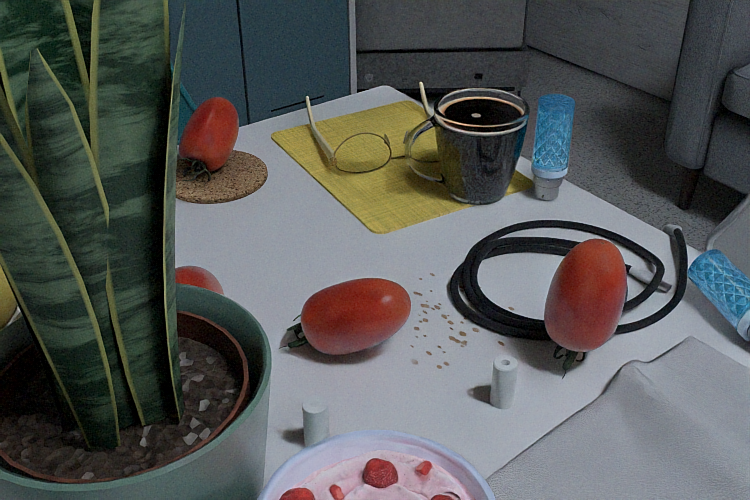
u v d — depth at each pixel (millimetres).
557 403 584
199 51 1984
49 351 372
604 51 2915
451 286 685
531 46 3180
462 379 605
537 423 569
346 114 962
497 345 635
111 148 334
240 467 413
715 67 1956
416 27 2650
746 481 509
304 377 608
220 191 815
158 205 365
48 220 319
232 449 397
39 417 433
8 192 304
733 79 1905
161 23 319
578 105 2769
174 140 346
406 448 460
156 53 324
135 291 380
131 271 373
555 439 552
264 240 755
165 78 335
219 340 472
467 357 624
